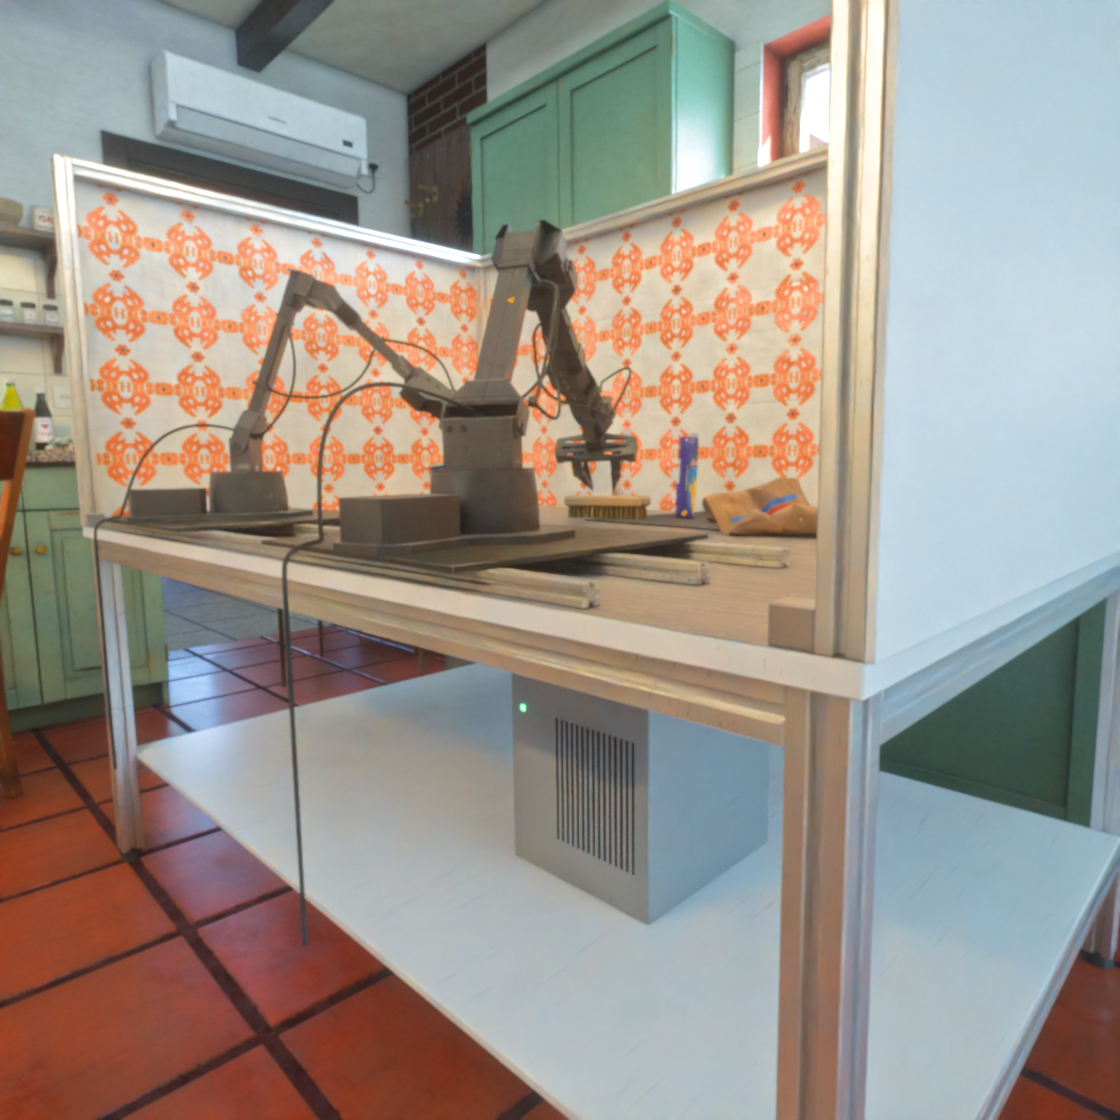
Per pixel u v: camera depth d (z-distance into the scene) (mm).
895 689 473
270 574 936
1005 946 933
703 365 1728
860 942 467
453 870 1126
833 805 442
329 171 3438
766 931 969
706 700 506
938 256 427
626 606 587
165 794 1953
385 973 1254
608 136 2463
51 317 2768
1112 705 1201
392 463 2068
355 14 3116
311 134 3283
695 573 685
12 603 2347
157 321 1628
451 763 1534
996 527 544
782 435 1605
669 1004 840
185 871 1575
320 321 1890
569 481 2064
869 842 462
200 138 3063
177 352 1661
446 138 3569
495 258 1015
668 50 2256
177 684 2963
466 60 3440
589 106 2510
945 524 468
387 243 1973
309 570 861
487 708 1882
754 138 2429
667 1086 729
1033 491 608
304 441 1884
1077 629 1410
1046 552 654
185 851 1658
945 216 430
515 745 1142
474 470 834
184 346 1670
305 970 1259
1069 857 1140
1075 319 664
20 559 2352
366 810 1327
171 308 1646
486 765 1522
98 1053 1084
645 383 1849
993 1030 795
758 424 1643
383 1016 1150
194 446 1701
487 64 3339
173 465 1673
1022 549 598
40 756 2226
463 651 685
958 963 902
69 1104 997
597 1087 729
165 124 2952
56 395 2866
